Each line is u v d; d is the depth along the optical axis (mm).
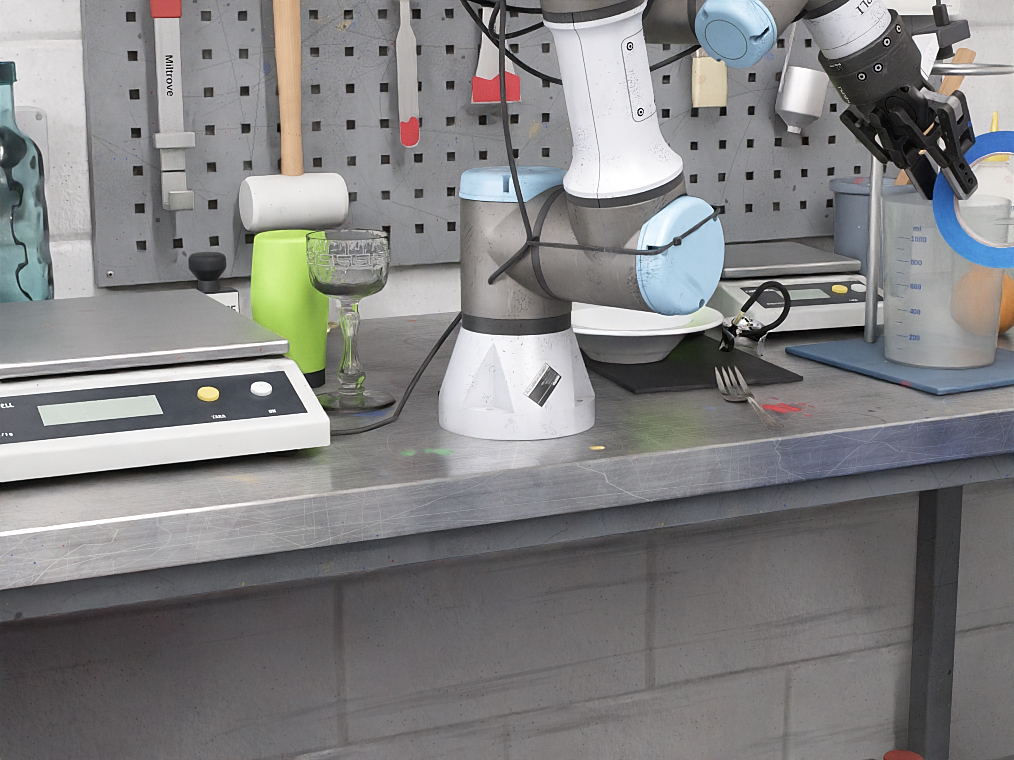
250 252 1886
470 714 2130
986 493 2397
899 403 1546
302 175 1829
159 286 1876
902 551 2355
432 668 2097
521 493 1345
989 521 2408
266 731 2024
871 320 1775
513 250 1399
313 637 2026
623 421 1486
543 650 2155
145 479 1315
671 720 2253
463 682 2118
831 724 2361
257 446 1347
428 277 2000
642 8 1282
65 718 1922
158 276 1850
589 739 2207
